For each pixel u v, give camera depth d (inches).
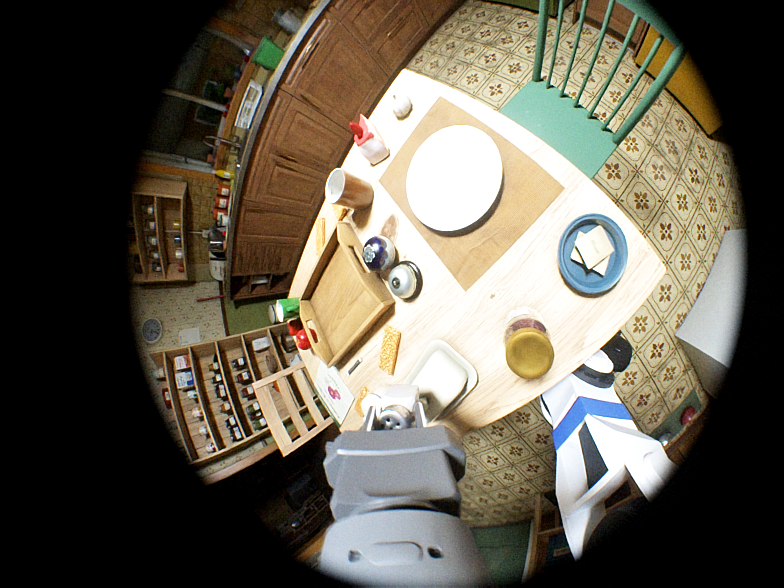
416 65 49.68
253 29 20.81
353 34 32.24
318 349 18.51
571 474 5.85
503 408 11.01
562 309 9.65
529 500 30.49
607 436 4.98
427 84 14.09
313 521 70.19
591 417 6.72
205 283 54.37
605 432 5.24
